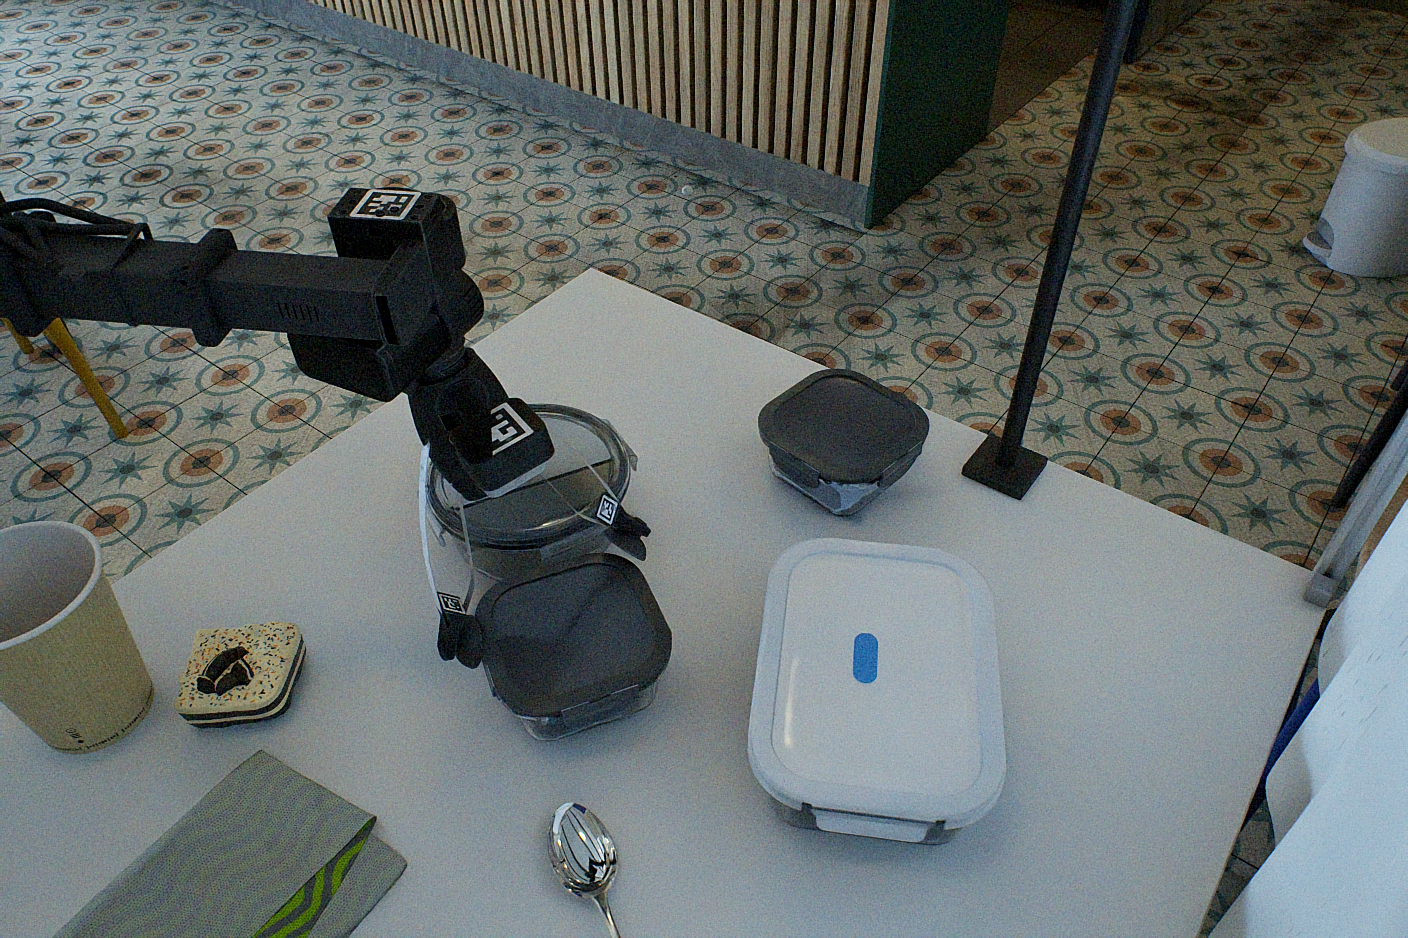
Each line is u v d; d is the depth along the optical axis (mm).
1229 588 871
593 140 3071
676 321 1166
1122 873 691
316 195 2845
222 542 923
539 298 2462
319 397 2195
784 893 684
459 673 816
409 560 904
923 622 754
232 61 3549
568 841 708
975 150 3000
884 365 2256
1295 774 693
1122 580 879
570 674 735
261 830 711
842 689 712
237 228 2719
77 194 2865
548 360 1115
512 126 3150
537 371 1101
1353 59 3456
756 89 2670
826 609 764
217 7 3939
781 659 732
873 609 764
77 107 3287
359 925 671
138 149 3064
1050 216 2718
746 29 2572
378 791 741
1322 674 797
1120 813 723
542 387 1081
